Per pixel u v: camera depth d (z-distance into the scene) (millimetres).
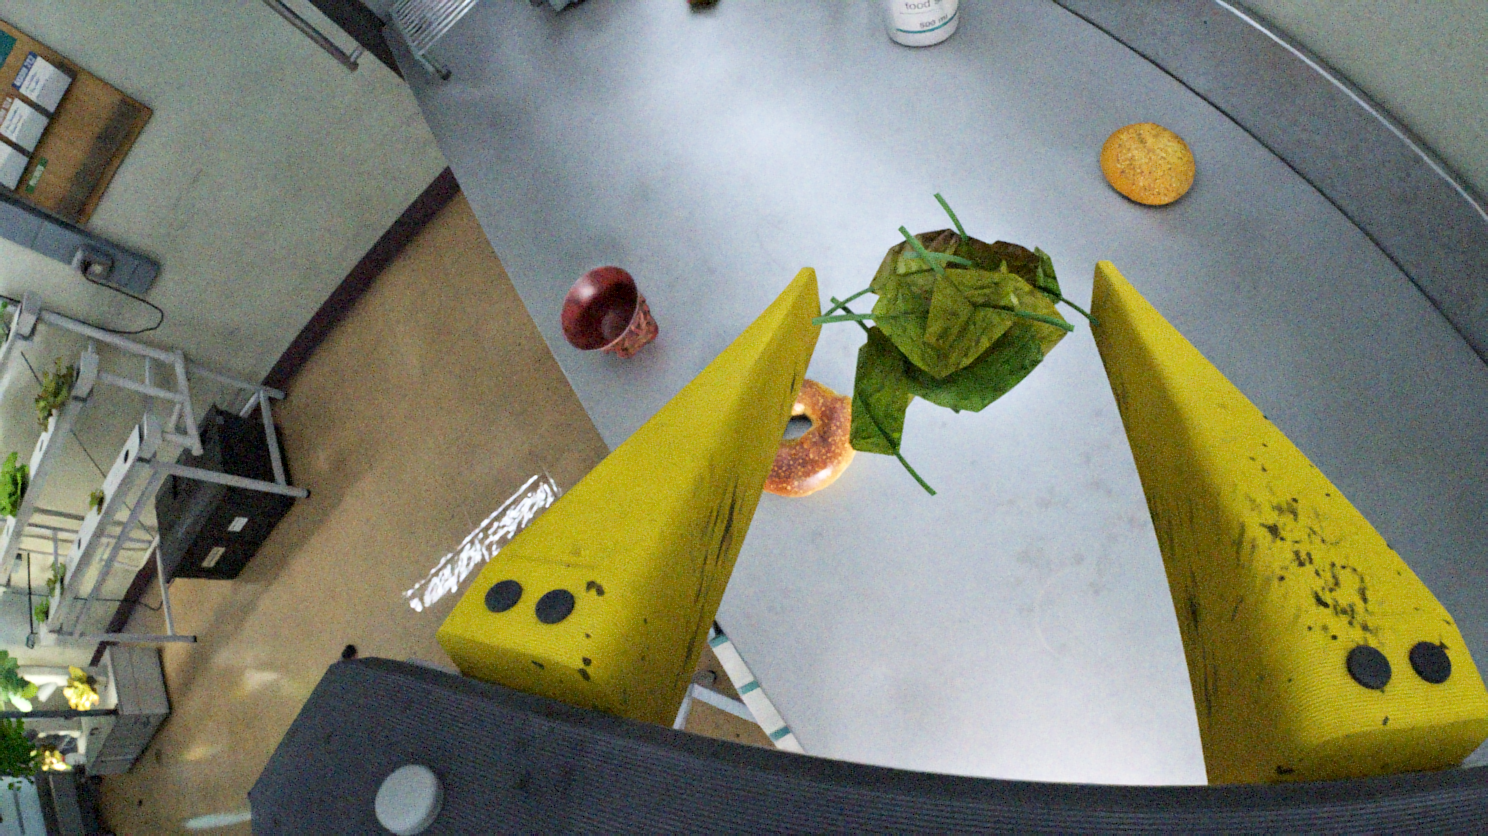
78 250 1263
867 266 494
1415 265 326
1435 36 214
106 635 1746
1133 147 406
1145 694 350
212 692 2021
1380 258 348
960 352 128
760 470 105
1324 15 280
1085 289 429
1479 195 248
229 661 2010
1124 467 391
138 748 2143
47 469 1350
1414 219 304
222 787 1889
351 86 1584
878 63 542
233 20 1211
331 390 2099
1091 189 444
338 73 1527
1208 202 409
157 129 1266
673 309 547
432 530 1746
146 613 2381
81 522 1906
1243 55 358
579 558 68
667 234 571
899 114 520
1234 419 69
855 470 457
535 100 700
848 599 435
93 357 1341
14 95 883
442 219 2097
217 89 1315
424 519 1768
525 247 634
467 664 65
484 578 68
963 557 415
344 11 893
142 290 1517
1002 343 129
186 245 1569
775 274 521
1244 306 383
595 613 61
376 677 51
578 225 615
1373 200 332
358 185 1850
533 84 712
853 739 408
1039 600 390
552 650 57
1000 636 393
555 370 1723
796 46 580
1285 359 365
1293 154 380
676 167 590
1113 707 355
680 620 75
